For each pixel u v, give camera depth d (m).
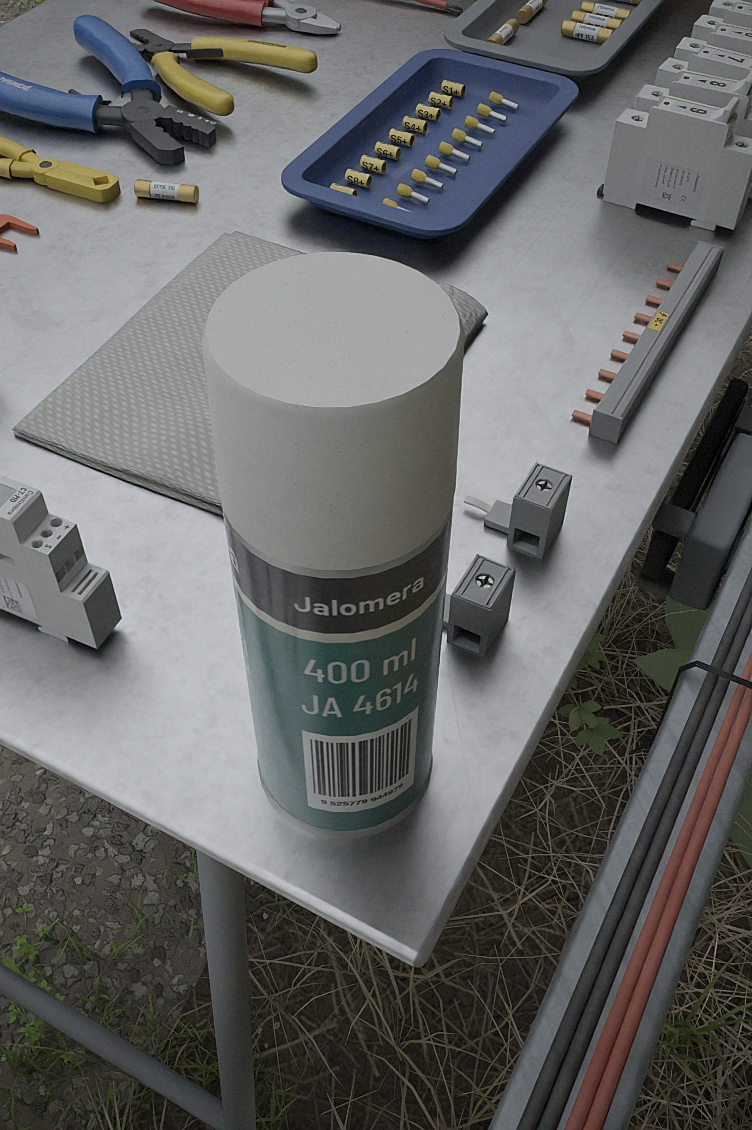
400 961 1.055
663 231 0.638
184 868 1.116
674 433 0.522
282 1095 0.958
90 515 0.485
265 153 0.696
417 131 0.704
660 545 0.560
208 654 0.434
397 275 0.268
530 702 0.420
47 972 1.047
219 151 0.698
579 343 0.568
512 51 0.748
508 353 0.562
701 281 0.579
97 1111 0.876
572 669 0.432
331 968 1.050
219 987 0.592
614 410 0.510
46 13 0.833
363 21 0.827
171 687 0.424
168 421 0.515
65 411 0.524
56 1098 0.973
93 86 0.756
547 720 0.417
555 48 0.790
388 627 0.296
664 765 0.453
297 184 0.634
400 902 0.366
